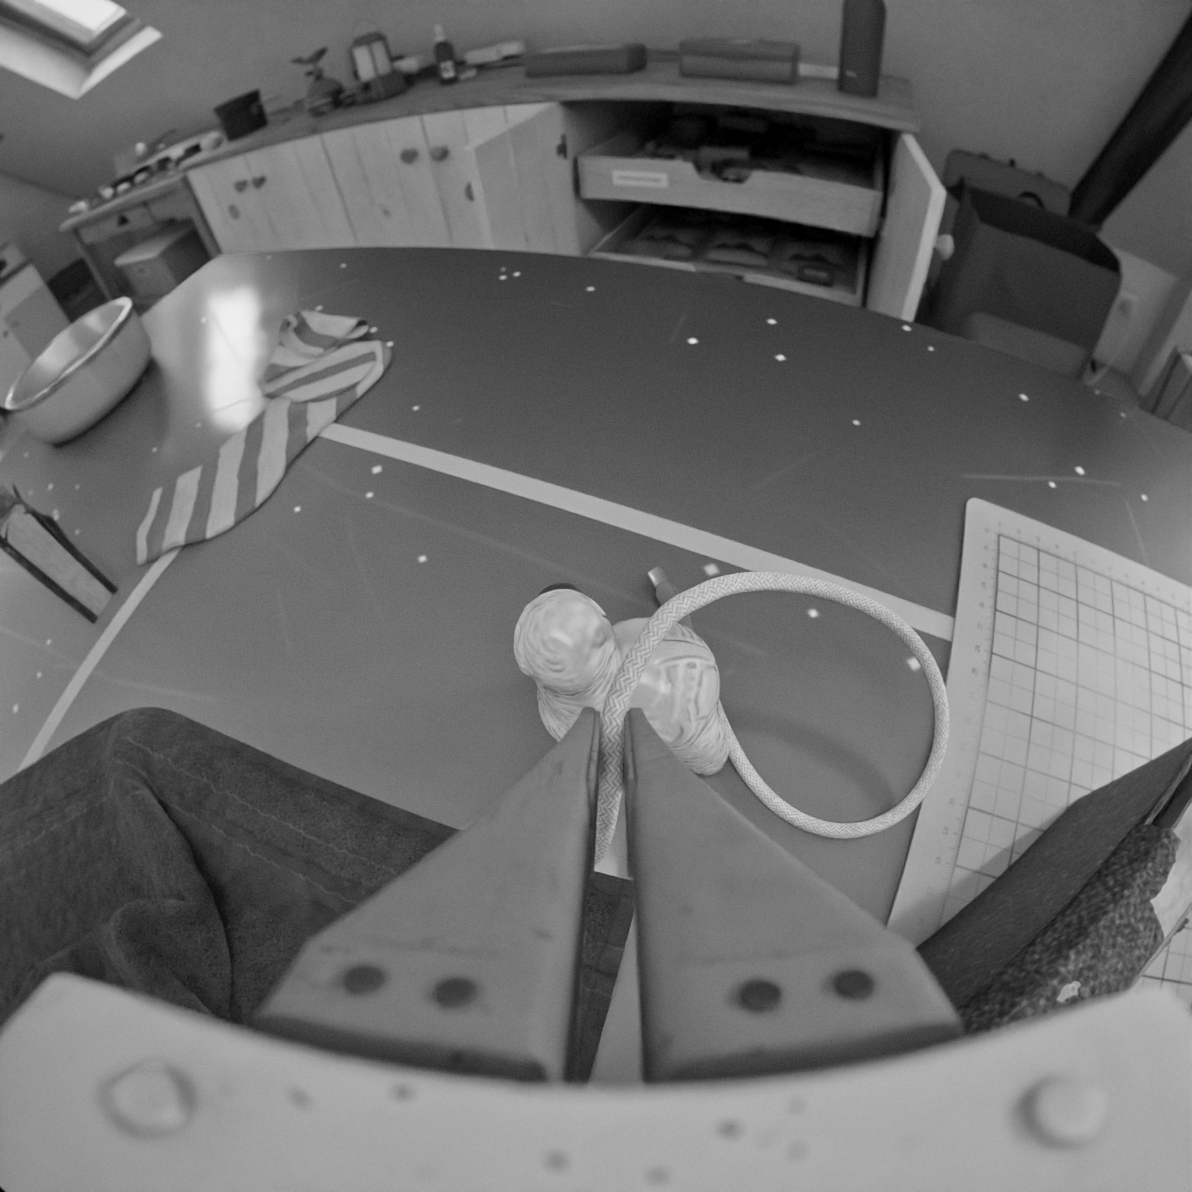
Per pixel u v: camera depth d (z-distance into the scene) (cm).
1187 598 23.5
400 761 23.7
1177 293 109.1
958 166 102.0
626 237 127.1
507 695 25.1
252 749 24.0
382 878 20.6
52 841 21.2
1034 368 35.3
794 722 23.3
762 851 7.1
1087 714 21.2
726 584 16.3
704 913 5.8
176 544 31.5
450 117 91.8
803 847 20.4
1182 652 21.9
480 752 23.7
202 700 26.0
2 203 173.0
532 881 6.5
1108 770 19.7
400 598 28.4
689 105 123.7
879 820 20.0
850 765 22.0
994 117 93.2
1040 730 21.3
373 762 23.8
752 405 34.0
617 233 121.7
